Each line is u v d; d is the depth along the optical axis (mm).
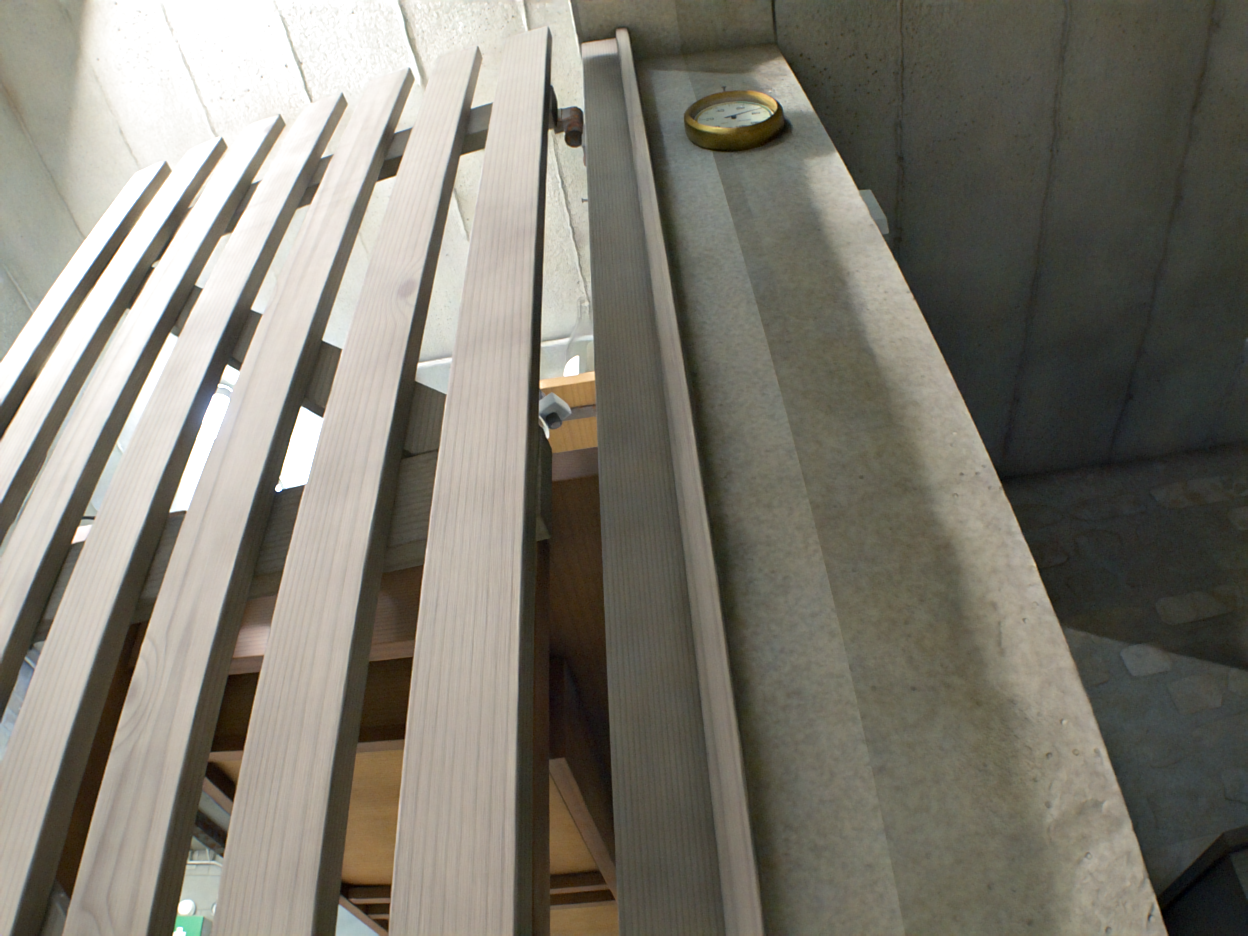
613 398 583
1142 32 1044
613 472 538
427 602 446
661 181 847
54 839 413
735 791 378
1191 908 799
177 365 688
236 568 504
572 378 1409
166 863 380
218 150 1077
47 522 594
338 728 407
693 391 631
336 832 379
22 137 1723
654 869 371
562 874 1173
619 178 789
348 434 557
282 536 539
